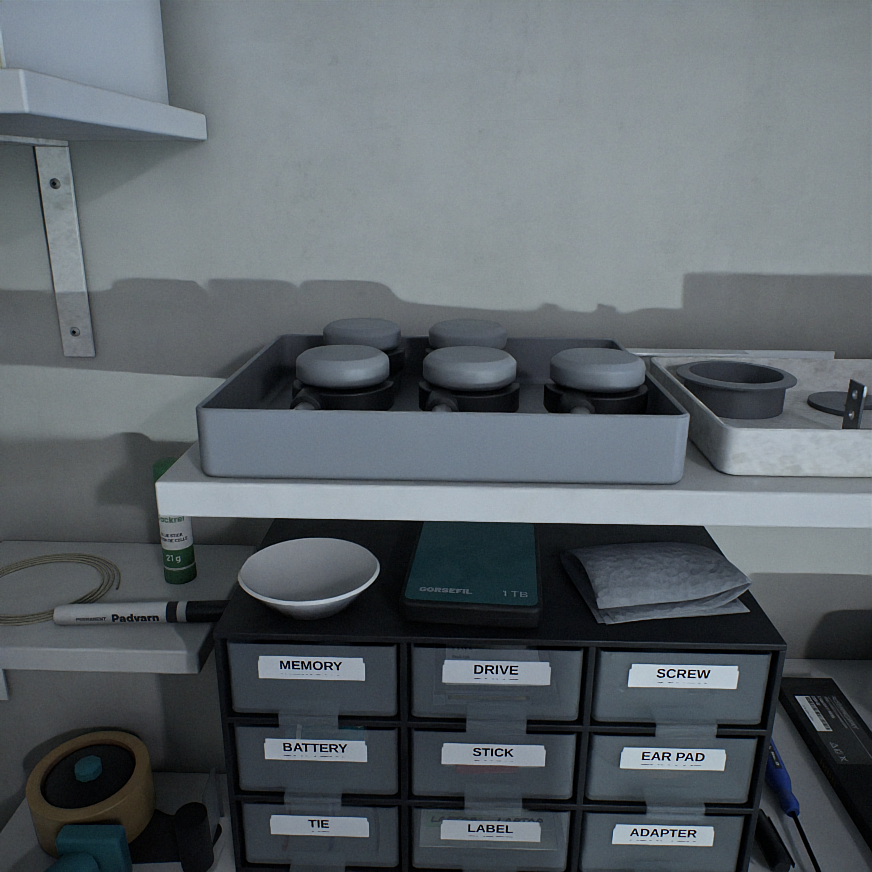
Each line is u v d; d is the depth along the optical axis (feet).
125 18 1.534
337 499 1.205
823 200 1.856
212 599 1.893
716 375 1.662
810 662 2.219
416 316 1.970
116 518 2.168
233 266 1.944
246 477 1.214
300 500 1.207
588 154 1.839
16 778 2.460
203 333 1.999
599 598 1.438
